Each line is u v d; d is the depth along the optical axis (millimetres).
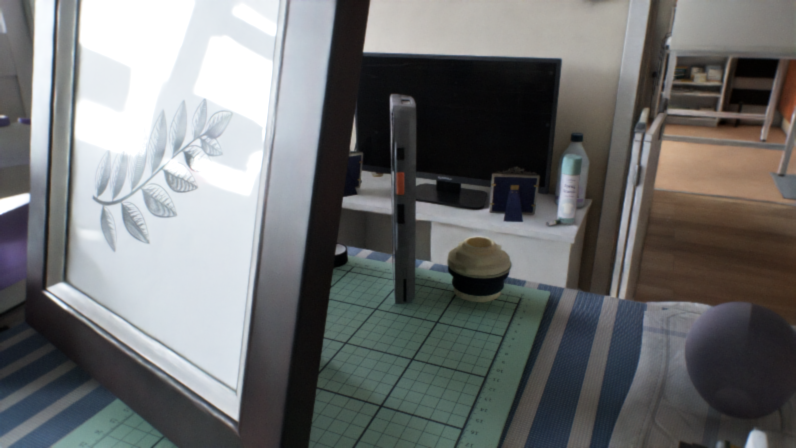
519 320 414
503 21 1929
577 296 454
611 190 1956
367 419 317
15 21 2307
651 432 309
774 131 5075
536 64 1728
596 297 452
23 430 316
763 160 4166
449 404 328
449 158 1964
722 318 316
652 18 1772
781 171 3756
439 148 1967
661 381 350
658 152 1913
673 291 2306
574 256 1844
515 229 1749
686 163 4107
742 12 3539
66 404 336
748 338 300
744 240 2788
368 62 1969
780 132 5035
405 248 410
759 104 5182
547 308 436
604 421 319
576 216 1839
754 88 5237
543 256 1753
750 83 5237
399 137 378
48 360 378
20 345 395
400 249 410
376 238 2441
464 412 321
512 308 430
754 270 2479
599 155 1947
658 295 2276
